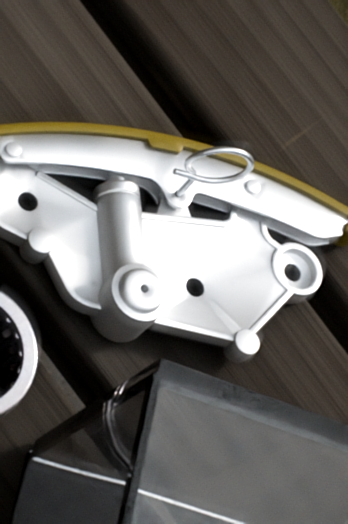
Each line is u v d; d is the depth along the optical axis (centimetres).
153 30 37.8
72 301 32.9
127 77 36.9
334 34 40.8
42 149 33.9
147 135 35.3
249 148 37.9
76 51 36.4
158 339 34.5
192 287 35.4
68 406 32.7
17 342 30.8
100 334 33.8
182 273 34.6
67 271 33.1
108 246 33.5
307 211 36.8
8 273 33.9
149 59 38.0
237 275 35.3
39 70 35.7
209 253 35.2
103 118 36.1
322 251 37.7
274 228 36.8
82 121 35.7
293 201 36.7
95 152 34.5
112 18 38.2
